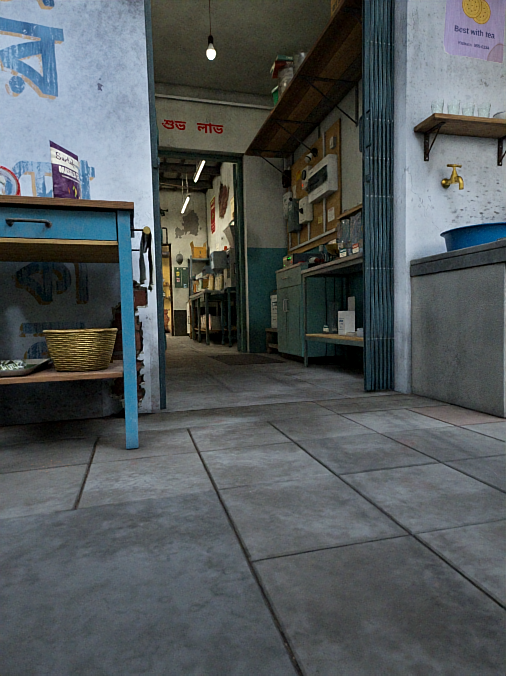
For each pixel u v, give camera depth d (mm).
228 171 7578
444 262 1873
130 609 600
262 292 4774
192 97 4494
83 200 1252
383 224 2159
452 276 1837
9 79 1634
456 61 2127
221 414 1770
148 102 1764
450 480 1030
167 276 12566
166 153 4554
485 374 1684
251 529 810
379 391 2217
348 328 2943
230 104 4574
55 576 683
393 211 2188
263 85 4491
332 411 1791
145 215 1777
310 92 3355
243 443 1363
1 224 1218
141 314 1789
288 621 569
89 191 1719
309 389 2321
